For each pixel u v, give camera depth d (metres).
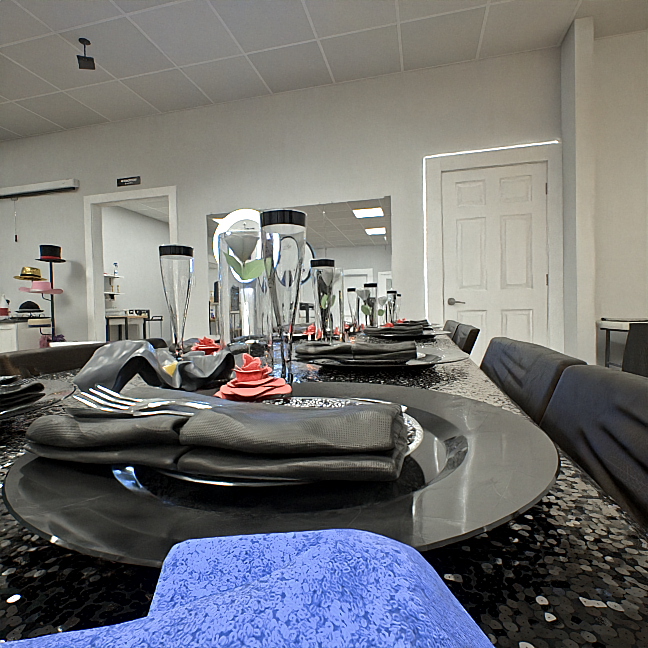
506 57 3.270
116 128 4.239
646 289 3.065
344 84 3.612
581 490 0.213
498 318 3.339
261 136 3.827
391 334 1.407
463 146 3.371
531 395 0.487
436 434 0.299
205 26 2.869
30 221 4.565
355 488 0.212
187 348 0.881
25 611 0.134
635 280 3.082
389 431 0.175
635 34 3.040
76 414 0.229
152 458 0.194
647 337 2.530
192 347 0.796
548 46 3.170
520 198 3.279
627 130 3.069
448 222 3.419
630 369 2.553
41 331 4.277
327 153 3.669
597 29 2.988
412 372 0.644
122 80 3.500
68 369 0.794
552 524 0.180
